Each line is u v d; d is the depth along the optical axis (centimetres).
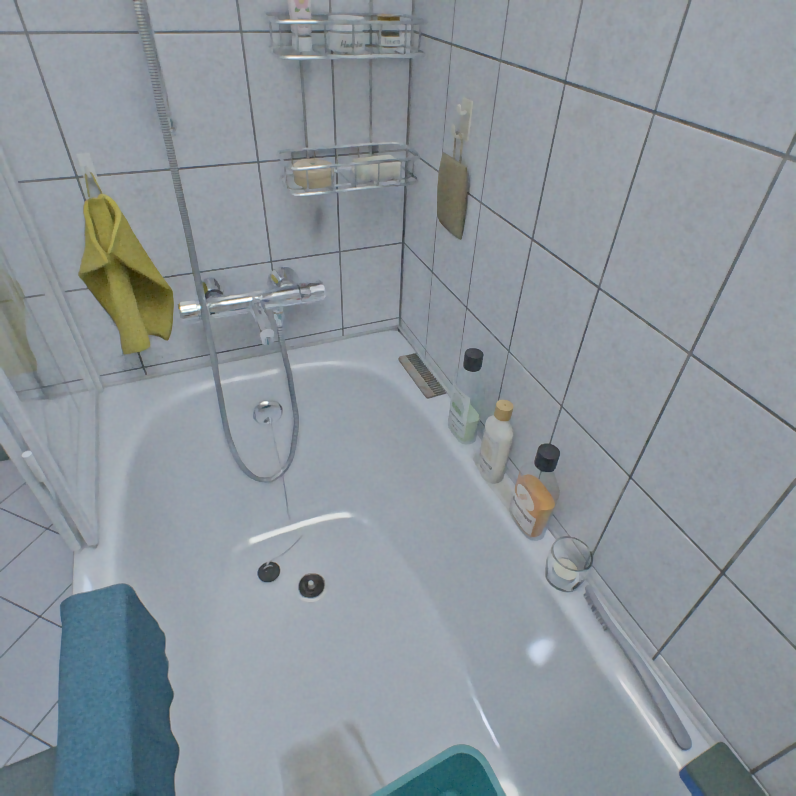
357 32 85.8
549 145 70.4
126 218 96.9
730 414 54.7
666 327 59.6
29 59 78.6
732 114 47.5
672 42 51.1
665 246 57.2
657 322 60.6
